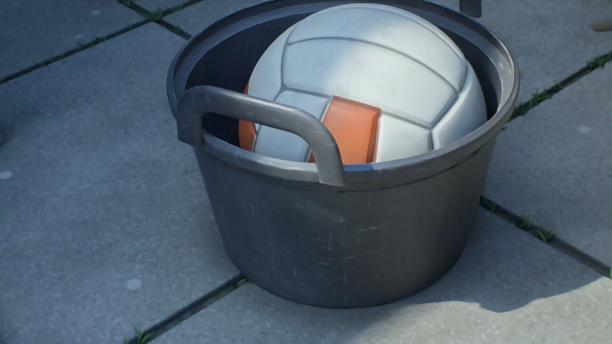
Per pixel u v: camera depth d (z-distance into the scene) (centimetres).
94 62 128.3
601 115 116.4
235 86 102.5
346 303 92.2
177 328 91.4
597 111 117.0
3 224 103.5
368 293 91.5
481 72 97.6
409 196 84.5
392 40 87.0
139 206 105.3
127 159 111.8
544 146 111.9
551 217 102.3
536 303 92.9
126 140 114.7
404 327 90.9
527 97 119.7
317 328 91.0
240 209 88.6
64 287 96.0
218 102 80.0
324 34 88.1
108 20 137.0
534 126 115.0
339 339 89.9
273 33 103.5
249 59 102.9
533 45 129.1
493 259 97.7
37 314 93.2
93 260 98.9
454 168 85.3
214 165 87.6
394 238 87.4
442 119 86.4
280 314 92.5
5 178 109.6
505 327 90.6
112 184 108.3
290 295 93.1
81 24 136.3
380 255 88.3
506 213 103.7
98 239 101.3
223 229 94.6
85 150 113.4
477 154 87.0
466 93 88.7
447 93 86.9
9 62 128.9
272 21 103.0
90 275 97.2
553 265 96.8
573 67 124.7
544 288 94.4
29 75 126.2
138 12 139.9
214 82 99.8
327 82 85.4
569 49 128.1
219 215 93.6
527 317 91.5
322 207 84.2
